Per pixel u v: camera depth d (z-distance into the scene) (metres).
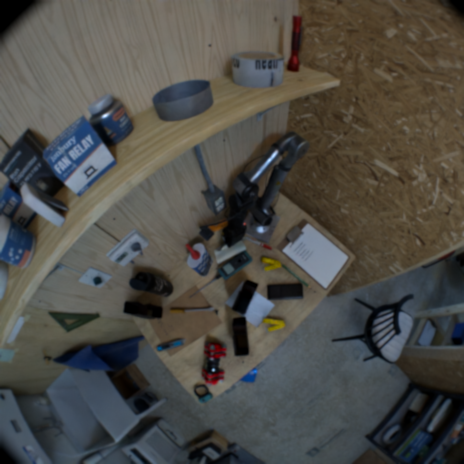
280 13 0.238
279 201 0.985
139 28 0.146
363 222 0.723
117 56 0.169
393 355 0.906
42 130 0.162
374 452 0.714
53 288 0.377
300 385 1.278
